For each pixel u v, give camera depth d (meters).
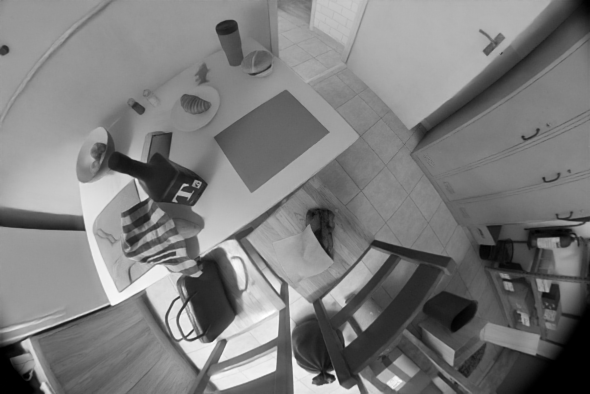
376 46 1.118
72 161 0.457
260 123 0.502
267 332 0.786
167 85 0.585
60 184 0.445
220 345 0.424
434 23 0.621
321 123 0.504
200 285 0.439
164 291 0.861
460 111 0.846
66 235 0.486
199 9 0.453
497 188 0.565
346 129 0.497
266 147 0.474
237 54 0.552
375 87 1.403
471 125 0.623
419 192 1.112
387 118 1.357
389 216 1.061
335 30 1.562
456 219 0.983
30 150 0.249
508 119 0.402
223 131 0.494
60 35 0.176
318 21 1.656
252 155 0.466
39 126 0.254
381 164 1.205
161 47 0.476
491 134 0.522
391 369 0.399
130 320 0.548
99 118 0.470
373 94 1.454
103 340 0.305
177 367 0.509
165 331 0.727
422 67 0.882
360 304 0.368
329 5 1.372
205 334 0.326
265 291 0.550
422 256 0.324
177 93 0.565
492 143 0.532
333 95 1.440
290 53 1.657
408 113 1.220
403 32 0.844
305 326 0.713
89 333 0.269
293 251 0.602
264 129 0.494
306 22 1.928
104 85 0.406
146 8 0.330
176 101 0.525
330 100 1.419
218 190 0.435
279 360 0.254
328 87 1.474
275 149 0.471
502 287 0.579
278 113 0.514
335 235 0.629
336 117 0.512
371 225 1.046
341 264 0.584
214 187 0.438
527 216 0.371
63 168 0.428
